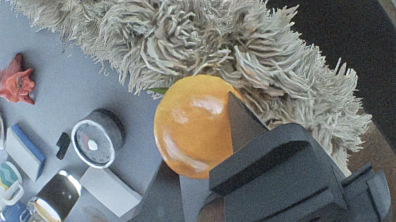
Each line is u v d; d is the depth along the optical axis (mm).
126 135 271
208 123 114
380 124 986
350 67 891
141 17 144
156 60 145
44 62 241
